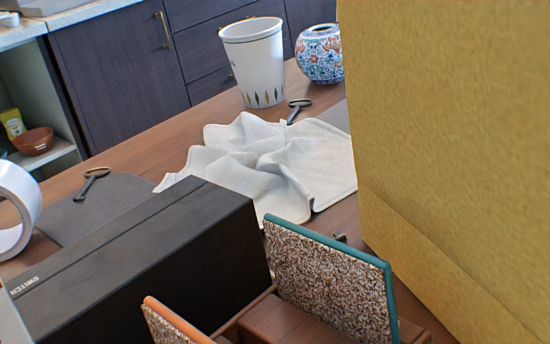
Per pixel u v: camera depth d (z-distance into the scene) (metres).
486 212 0.287
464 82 0.268
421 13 0.286
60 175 0.719
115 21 2.015
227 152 0.623
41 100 2.094
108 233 0.387
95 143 2.060
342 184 0.560
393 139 0.363
